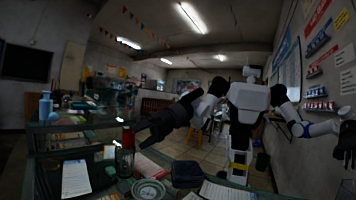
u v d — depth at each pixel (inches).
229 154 25.28
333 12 12.50
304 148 27.35
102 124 19.17
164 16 96.15
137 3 78.08
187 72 296.47
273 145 66.75
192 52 158.16
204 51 148.16
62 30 56.89
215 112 113.28
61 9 50.96
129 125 24.61
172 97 204.94
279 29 70.26
